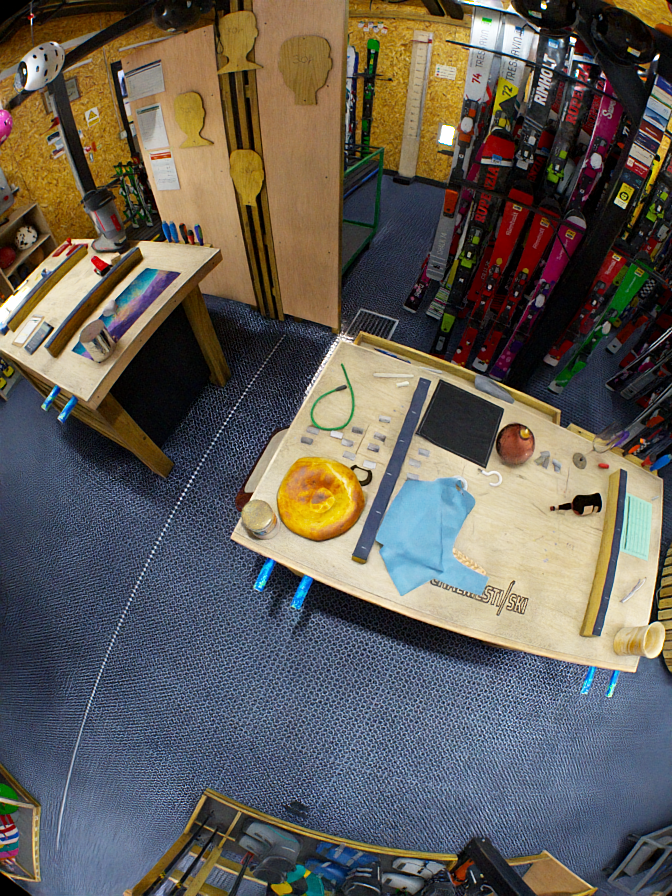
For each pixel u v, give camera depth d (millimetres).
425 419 1051
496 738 1276
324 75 797
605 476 987
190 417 1993
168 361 1570
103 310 1070
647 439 1749
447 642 1520
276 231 1641
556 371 2240
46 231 1751
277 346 2230
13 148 1060
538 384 2179
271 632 1521
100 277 1240
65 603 1468
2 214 1410
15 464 1808
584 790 1019
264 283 2034
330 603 1608
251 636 1512
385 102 2616
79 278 1254
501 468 992
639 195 980
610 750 1131
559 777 1101
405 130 2878
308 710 1359
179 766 1150
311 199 1401
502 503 947
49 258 1391
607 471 995
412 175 3408
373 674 1453
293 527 871
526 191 1037
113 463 1861
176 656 1434
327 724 1334
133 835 814
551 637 780
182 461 1877
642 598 807
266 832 918
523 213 1148
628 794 903
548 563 872
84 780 954
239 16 522
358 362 1134
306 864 834
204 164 1329
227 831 934
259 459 1325
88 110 1463
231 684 1398
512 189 1065
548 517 929
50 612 1437
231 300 2425
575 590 835
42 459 1843
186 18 431
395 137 3017
